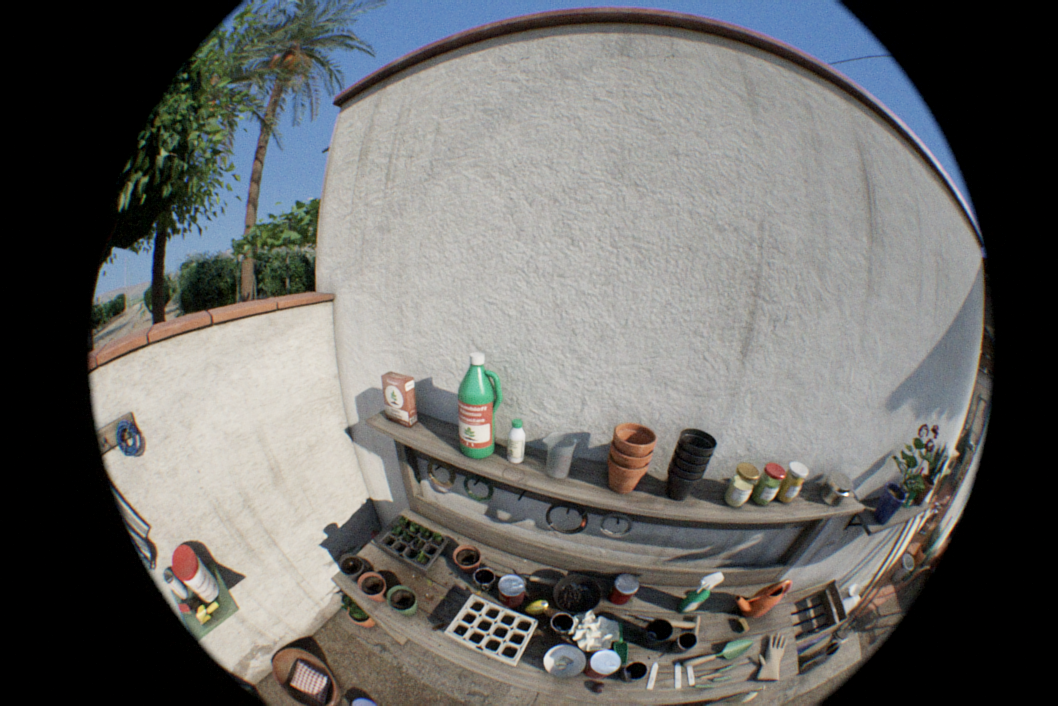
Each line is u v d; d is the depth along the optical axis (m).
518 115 0.632
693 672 0.346
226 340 0.539
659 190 0.583
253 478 0.616
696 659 0.386
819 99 0.300
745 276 0.561
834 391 0.514
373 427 0.832
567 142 0.618
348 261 0.942
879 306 0.399
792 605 0.572
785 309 0.539
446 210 0.763
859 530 0.477
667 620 0.536
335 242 0.952
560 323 0.738
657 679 0.360
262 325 0.690
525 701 0.578
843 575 0.500
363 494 1.254
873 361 0.436
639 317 0.672
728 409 0.643
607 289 0.681
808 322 0.519
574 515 0.871
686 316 0.633
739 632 0.442
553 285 0.721
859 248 0.400
